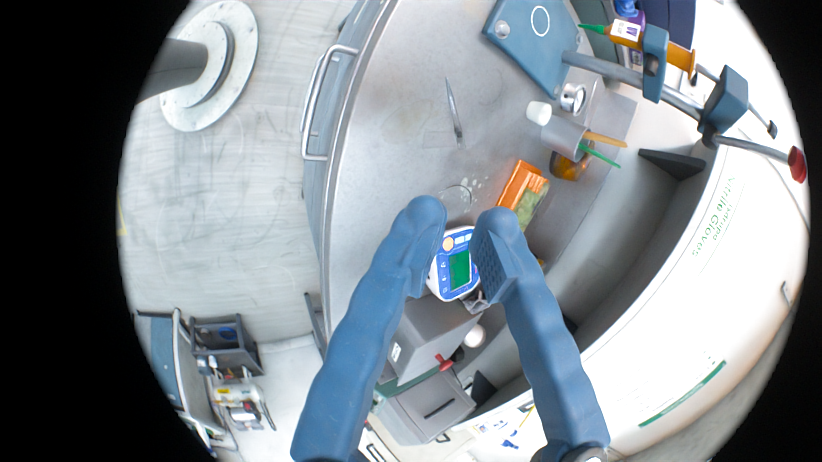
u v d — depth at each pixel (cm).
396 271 7.6
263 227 77.7
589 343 33.8
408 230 9.2
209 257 54.9
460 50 17.6
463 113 23.0
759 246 15.0
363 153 18.1
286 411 69.2
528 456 64.3
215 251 57.7
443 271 31.1
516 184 36.7
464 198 32.2
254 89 45.7
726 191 15.6
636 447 28.4
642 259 39.6
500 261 8.8
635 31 10.8
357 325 5.7
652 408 32.1
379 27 12.7
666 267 23.8
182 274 38.6
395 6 11.2
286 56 47.8
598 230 55.0
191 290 44.9
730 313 20.9
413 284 8.5
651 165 42.8
